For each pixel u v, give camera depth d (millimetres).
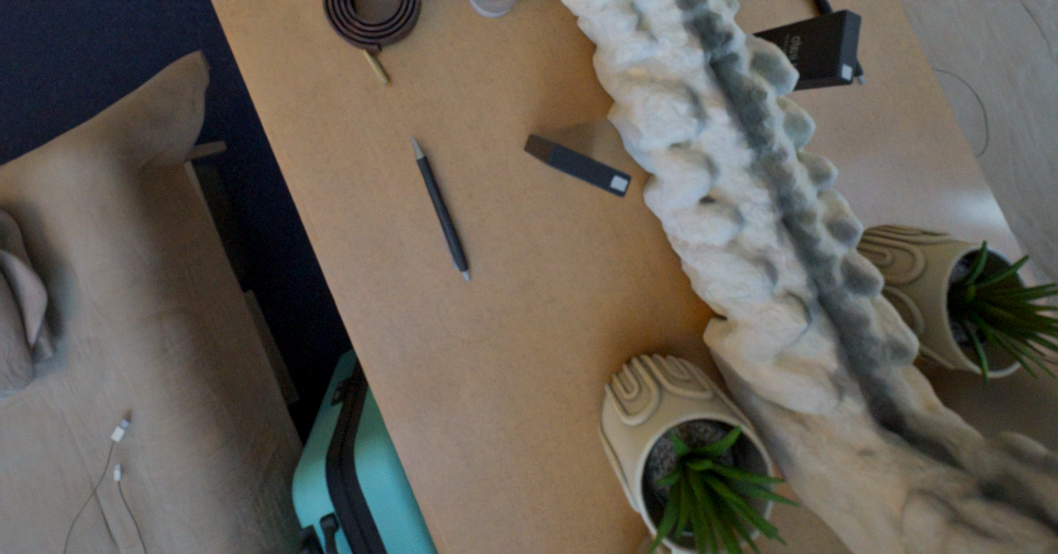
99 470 778
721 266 324
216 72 1430
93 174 816
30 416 783
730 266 321
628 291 405
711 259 330
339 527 844
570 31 417
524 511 396
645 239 408
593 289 405
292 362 1385
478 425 399
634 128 348
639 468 311
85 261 788
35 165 805
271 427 948
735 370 345
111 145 852
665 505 322
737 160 321
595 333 403
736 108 327
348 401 1046
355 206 409
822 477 315
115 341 777
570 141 412
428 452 398
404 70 415
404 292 405
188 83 1048
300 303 1394
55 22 1437
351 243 407
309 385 1381
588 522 395
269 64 415
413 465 398
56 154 809
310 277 1398
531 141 392
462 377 401
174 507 759
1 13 1438
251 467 843
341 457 879
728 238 319
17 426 782
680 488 318
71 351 789
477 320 404
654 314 404
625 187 319
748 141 321
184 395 795
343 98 414
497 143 412
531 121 413
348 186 410
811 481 325
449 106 414
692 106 313
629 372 367
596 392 401
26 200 798
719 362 388
